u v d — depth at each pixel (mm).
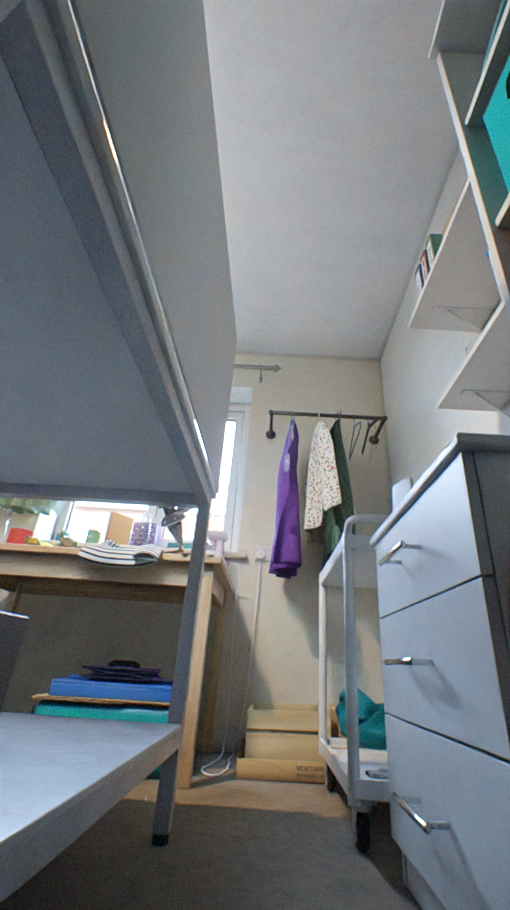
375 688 2098
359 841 947
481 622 541
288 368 3018
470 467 623
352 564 1203
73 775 537
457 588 617
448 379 1784
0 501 2348
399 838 805
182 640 1115
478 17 1005
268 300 2627
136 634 2202
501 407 1333
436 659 678
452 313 1416
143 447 1051
